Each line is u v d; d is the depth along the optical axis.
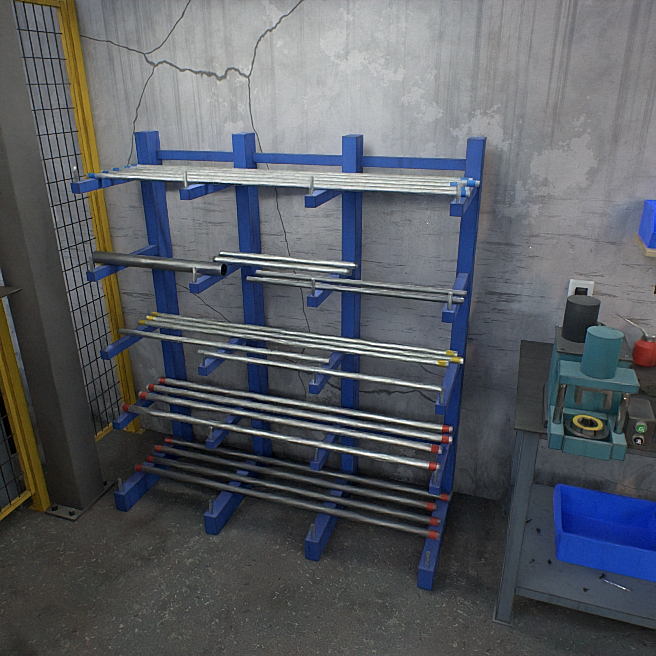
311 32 2.239
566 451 1.637
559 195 2.166
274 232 2.608
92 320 3.165
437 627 2.111
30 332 2.358
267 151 2.477
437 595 2.242
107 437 3.267
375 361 2.684
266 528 2.588
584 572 2.112
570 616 2.149
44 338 2.345
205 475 2.942
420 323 2.540
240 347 2.413
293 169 2.469
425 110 2.209
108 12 2.479
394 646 2.041
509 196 2.225
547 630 2.095
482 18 2.035
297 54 2.287
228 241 2.703
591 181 2.113
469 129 2.183
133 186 2.761
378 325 2.610
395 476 2.889
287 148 2.443
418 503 2.543
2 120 2.032
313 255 2.587
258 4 2.265
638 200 2.086
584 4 1.925
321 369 2.218
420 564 2.257
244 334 2.533
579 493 2.336
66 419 2.509
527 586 2.055
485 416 2.604
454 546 2.478
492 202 2.253
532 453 1.834
